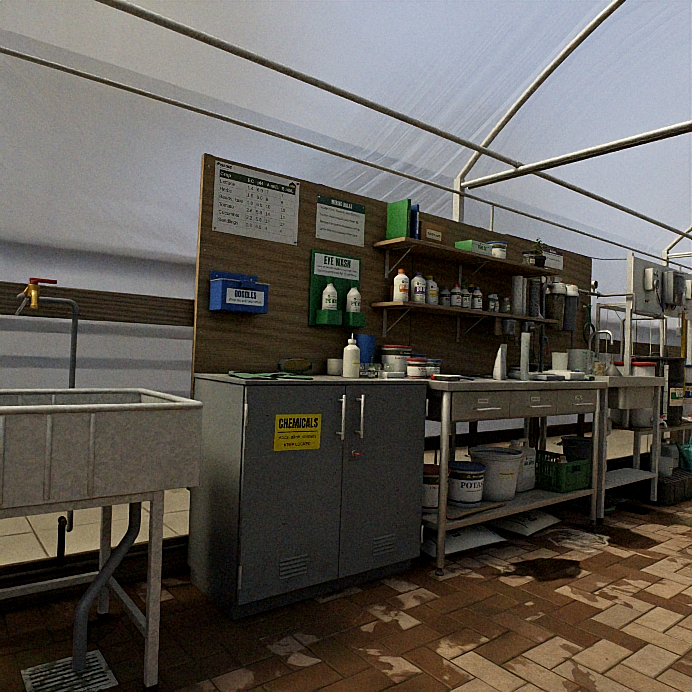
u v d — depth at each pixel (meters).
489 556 2.659
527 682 1.621
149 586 1.493
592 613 2.082
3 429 1.262
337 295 2.690
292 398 2.009
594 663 1.727
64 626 1.826
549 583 2.356
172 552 2.304
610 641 1.875
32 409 1.298
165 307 2.237
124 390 1.948
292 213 2.538
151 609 1.490
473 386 2.484
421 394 2.421
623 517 3.416
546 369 3.660
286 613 2.002
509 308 3.242
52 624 1.834
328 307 2.569
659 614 2.087
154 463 1.486
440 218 3.155
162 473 1.500
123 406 1.428
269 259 2.468
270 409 1.953
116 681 1.537
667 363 4.207
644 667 1.713
